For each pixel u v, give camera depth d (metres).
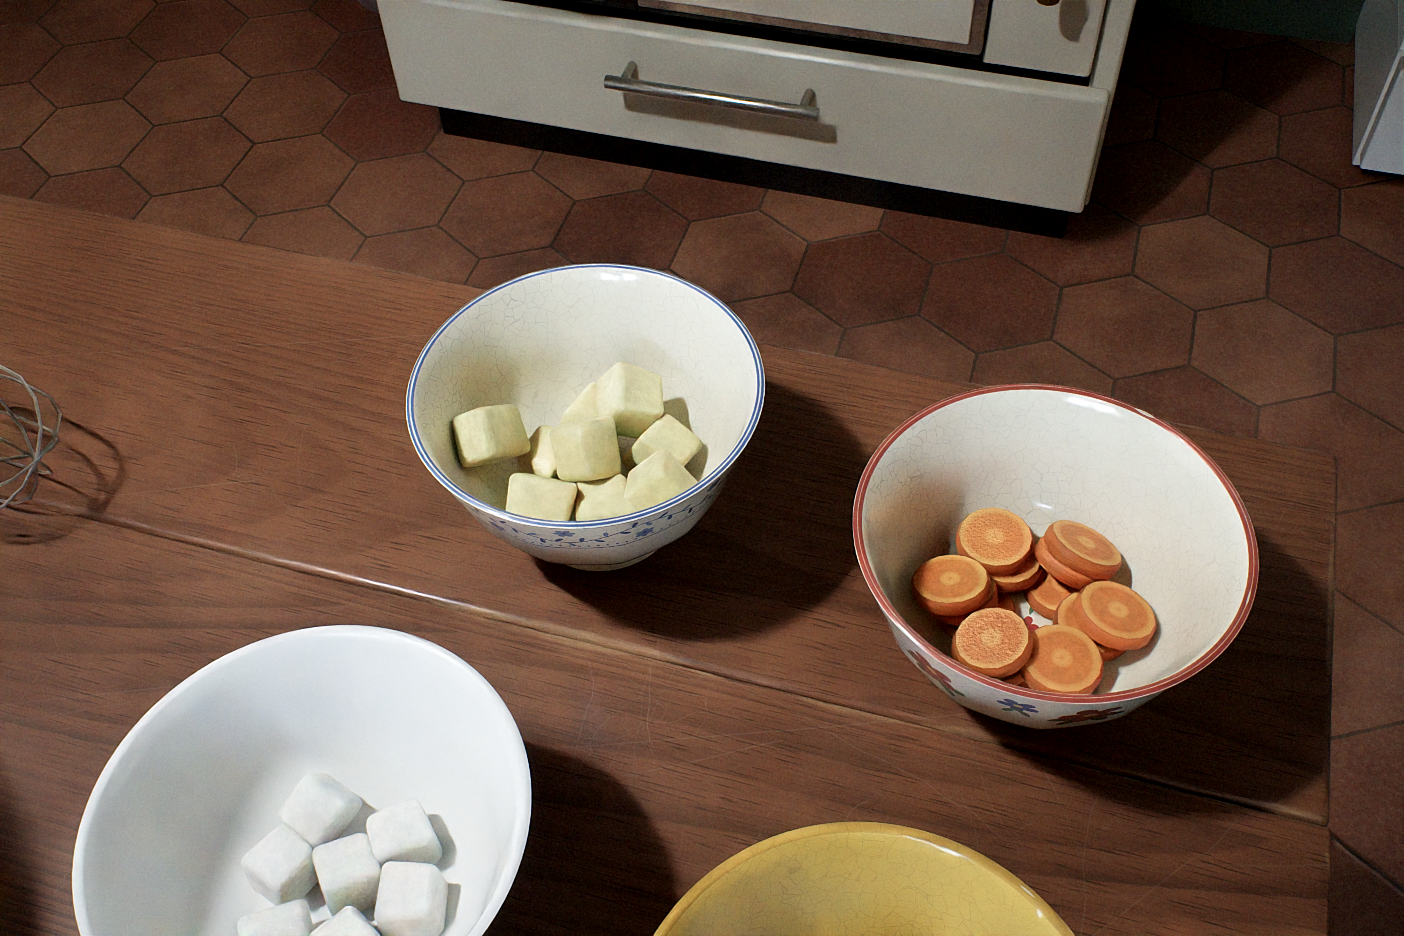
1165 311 1.688
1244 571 0.445
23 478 0.583
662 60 1.664
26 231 0.684
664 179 1.878
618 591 0.537
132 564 0.553
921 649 0.431
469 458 0.519
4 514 0.571
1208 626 0.450
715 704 0.504
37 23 2.167
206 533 0.561
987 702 0.440
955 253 1.766
